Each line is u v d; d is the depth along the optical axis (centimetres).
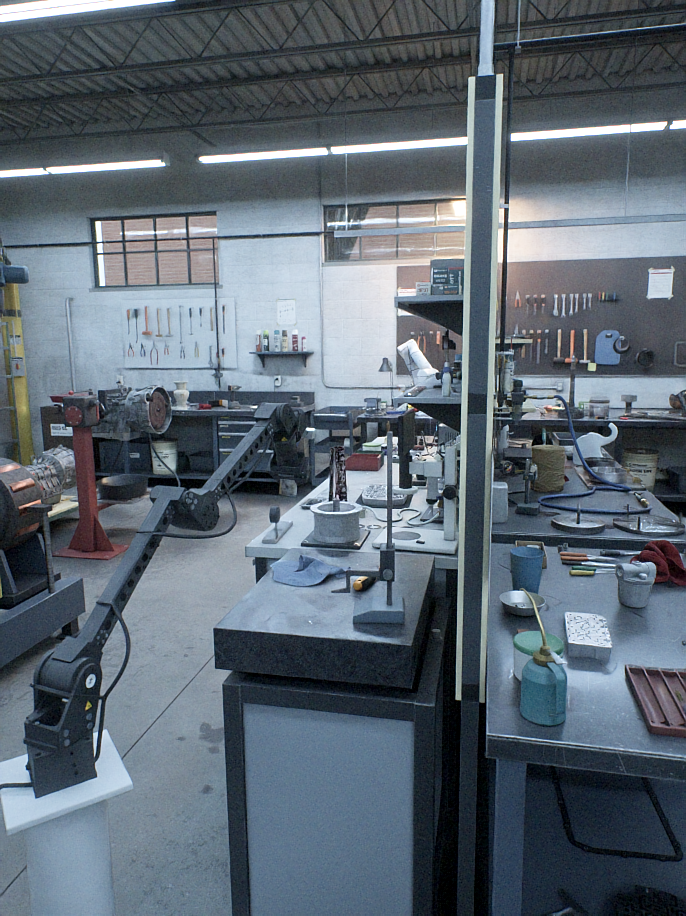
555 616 157.6
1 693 293.4
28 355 808.2
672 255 640.5
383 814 147.6
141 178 740.0
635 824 180.0
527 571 165.9
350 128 683.5
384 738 144.4
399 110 596.3
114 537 533.0
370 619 149.3
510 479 318.4
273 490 702.2
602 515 250.0
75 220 765.2
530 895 157.1
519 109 647.1
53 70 600.8
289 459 169.4
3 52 564.1
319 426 654.6
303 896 155.8
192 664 318.2
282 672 146.4
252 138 706.5
